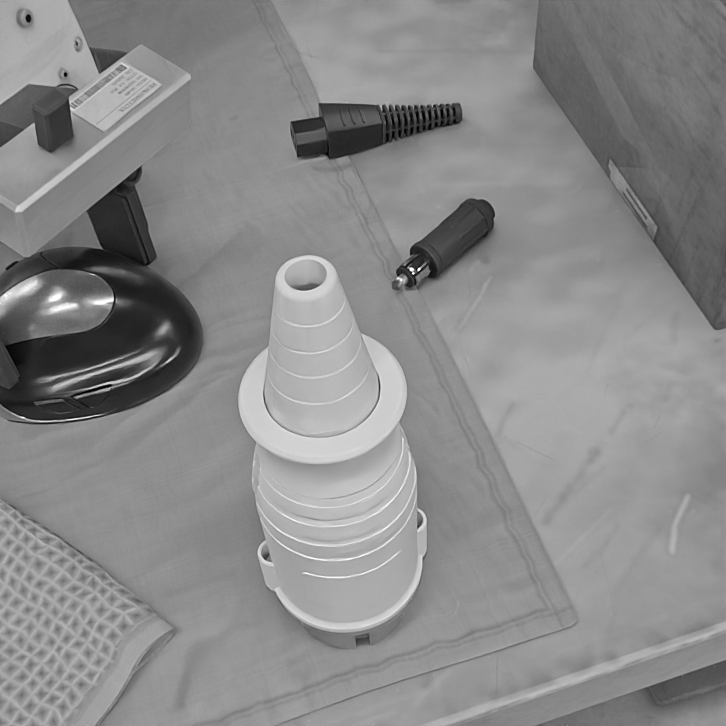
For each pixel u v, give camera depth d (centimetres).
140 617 41.7
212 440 47.7
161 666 41.9
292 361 28.8
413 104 59.4
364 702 40.7
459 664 41.2
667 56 46.0
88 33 64.9
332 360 28.7
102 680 40.9
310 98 60.1
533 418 47.3
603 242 52.8
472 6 63.9
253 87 61.0
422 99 59.6
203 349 50.6
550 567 43.1
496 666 41.1
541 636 41.6
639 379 48.0
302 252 53.6
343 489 32.2
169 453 47.5
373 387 30.7
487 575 43.1
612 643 41.3
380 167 56.8
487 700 40.4
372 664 41.4
